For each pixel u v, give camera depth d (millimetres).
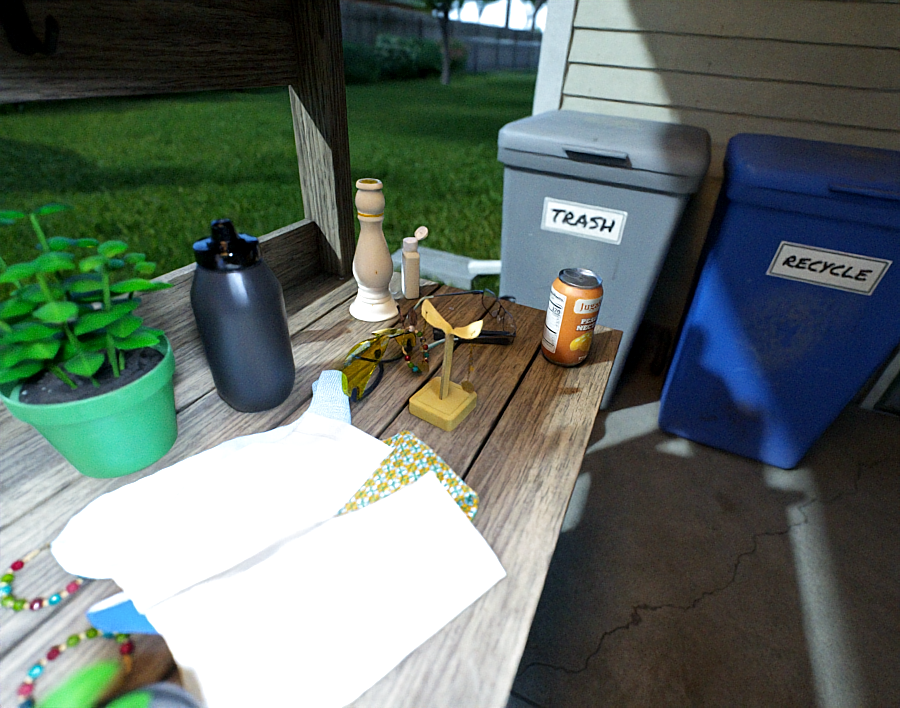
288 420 516
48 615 337
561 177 1409
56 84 423
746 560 1368
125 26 460
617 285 1527
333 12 636
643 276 1475
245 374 478
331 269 829
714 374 1561
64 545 362
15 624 328
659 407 1933
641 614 1216
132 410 403
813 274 1277
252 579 331
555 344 617
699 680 1096
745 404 1575
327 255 817
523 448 505
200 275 434
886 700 1088
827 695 1088
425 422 528
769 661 1142
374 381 577
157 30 487
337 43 659
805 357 1409
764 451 1645
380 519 404
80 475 438
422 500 422
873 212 1135
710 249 1481
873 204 1122
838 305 1295
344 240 801
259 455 443
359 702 304
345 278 817
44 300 343
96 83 451
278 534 385
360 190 621
